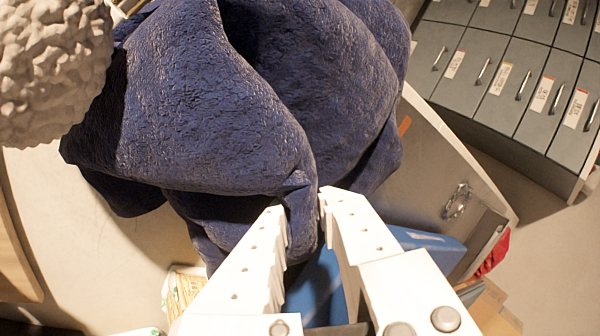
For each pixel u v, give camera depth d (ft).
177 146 0.254
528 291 2.518
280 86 0.366
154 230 0.522
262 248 0.264
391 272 0.177
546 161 1.893
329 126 0.446
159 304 0.624
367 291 0.166
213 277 0.228
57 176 0.368
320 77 0.379
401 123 0.727
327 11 0.318
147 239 0.522
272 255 0.253
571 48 1.692
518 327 1.930
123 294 0.552
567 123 1.688
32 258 0.388
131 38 0.242
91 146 0.255
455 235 1.467
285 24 0.301
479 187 1.308
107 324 0.566
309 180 0.316
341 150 0.485
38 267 0.402
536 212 2.750
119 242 0.490
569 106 1.689
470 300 0.891
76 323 0.511
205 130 0.247
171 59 0.218
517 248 2.824
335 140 0.469
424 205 1.034
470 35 2.660
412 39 3.342
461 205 1.274
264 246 0.267
